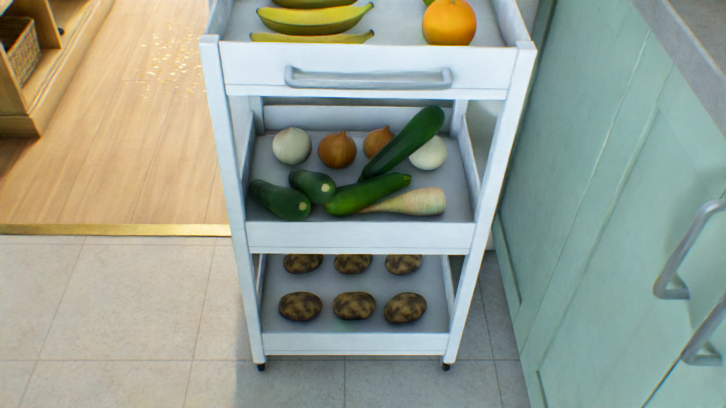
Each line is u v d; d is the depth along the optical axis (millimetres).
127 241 1573
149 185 1720
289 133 1133
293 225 992
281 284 1371
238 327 1406
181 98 2009
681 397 636
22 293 1449
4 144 1819
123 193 1694
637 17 739
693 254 617
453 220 1086
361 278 1391
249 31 894
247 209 1086
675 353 649
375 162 1107
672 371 654
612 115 804
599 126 844
